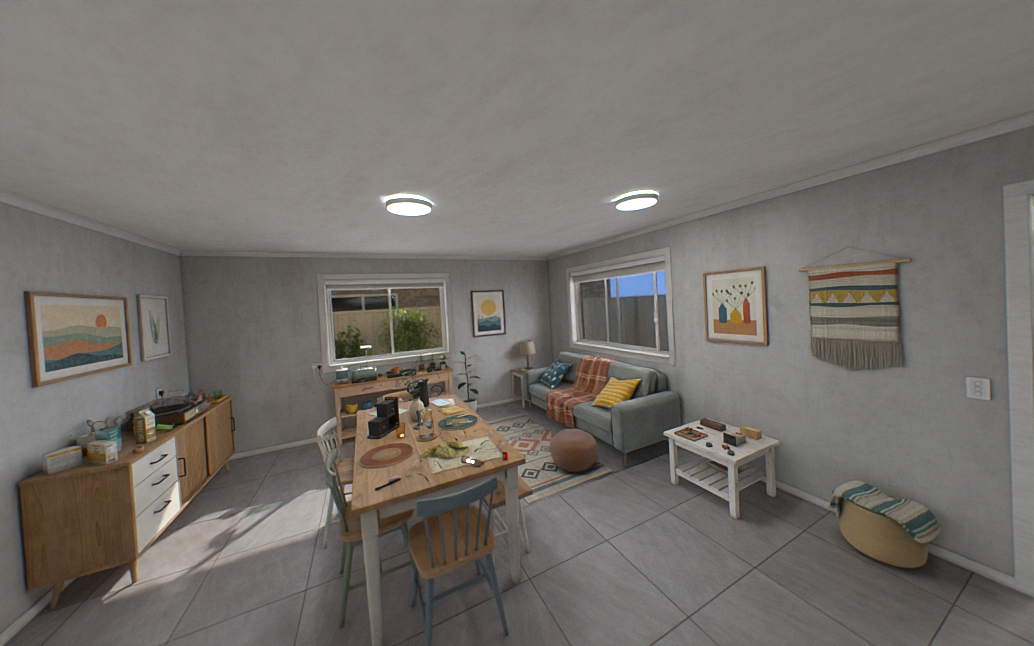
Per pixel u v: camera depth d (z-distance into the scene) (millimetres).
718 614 1608
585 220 3141
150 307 2953
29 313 1879
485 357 5086
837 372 2237
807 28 957
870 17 930
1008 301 1622
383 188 2031
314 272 4064
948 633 1465
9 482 1735
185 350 3502
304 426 4001
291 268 3956
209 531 2452
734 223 2793
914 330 1912
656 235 3533
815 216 2296
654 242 3562
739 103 1322
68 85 1022
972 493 1760
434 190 2114
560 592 1777
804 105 1362
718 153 1788
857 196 2097
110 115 1180
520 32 916
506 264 5265
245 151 1487
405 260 4558
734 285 2811
